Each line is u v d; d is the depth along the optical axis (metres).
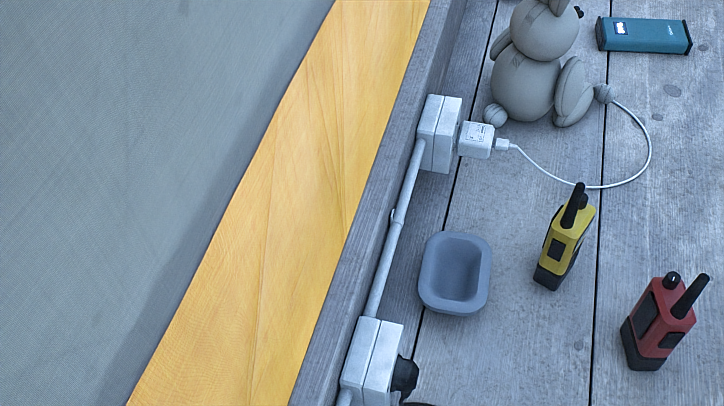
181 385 0.488
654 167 0.858
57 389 0.321
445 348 0.705
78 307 0.326
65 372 0.325
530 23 0.791
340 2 0.712
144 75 0.345
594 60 1.003
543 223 0.807
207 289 0.503
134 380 0.399
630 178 0.842
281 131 0.602
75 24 0.284
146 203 0.373
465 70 1.003
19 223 0.273
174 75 0.376
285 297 0.721
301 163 0.683
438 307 0.694
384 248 0.667
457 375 0.685
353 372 0.567
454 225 0.812
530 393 0.669
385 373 0.565
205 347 0.520
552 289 0.739
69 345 0.324
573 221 0.652
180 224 0.419
